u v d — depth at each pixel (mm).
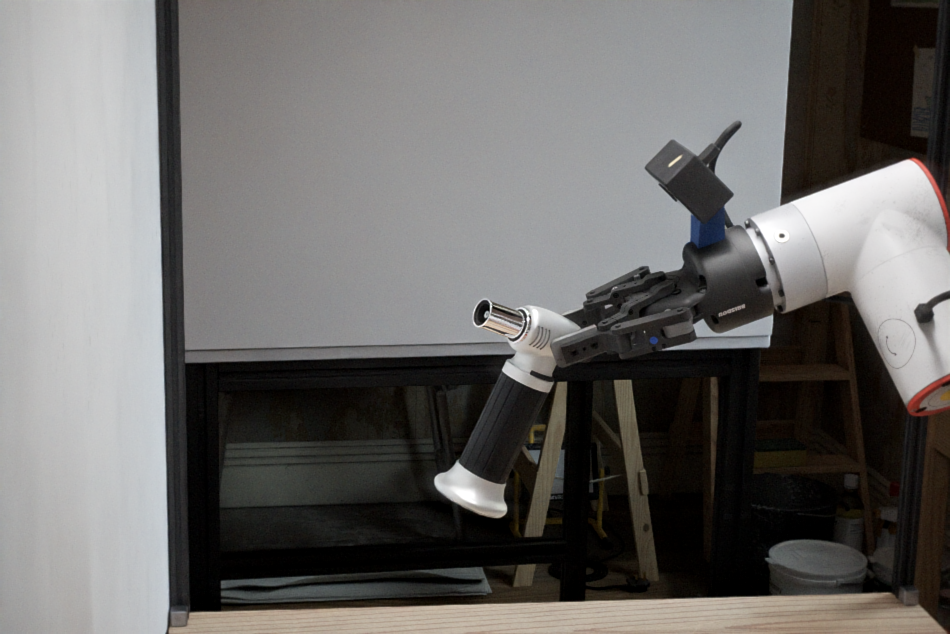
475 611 1834
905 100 4014
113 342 1248
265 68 2251
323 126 2284
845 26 4382
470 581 3874
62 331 968
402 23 2274
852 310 4385
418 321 2373
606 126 2365
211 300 2307
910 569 1889
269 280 2317
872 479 4236
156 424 1676
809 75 4396
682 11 2350
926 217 1207
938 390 1168
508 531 4259
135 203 1441
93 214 1129
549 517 4373
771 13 2377
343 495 4423
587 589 3874
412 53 2286
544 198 2370
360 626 1786
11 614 766
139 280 1487
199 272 2294
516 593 3840
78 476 1025
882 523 3804
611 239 2404
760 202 2438
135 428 1419
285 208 2299
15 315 776
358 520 4318
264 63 2249
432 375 2412
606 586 3859
